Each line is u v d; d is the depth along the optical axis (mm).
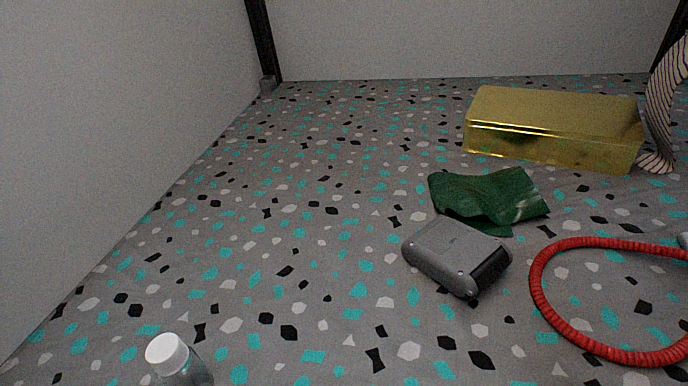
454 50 908
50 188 454
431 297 423
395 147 701
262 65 997
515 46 873
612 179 558
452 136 712
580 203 523
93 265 518
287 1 915
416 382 349
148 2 598
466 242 434
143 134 599
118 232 558
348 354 378
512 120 605
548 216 509
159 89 630
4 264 408
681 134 635
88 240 509
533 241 475
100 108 519
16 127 414
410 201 567
